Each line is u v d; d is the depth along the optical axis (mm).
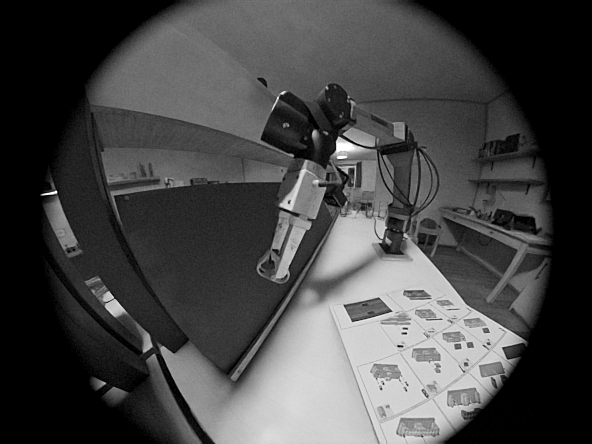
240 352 144
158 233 122
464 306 143
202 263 159
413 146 229
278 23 426
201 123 172
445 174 1261
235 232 227
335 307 239
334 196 194
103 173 81
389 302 223
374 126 187
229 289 178
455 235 1411
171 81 71
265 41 569
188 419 60
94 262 61
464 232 1252
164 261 119
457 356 78
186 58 54
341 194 201
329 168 915
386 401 68
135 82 50
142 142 155
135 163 1058
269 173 2731
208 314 138
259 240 270
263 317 203
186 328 109
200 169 2029
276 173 2649
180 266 133
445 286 224
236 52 626
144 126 118
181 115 132
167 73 60
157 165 1340
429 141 1226
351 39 533
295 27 465
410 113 1204
